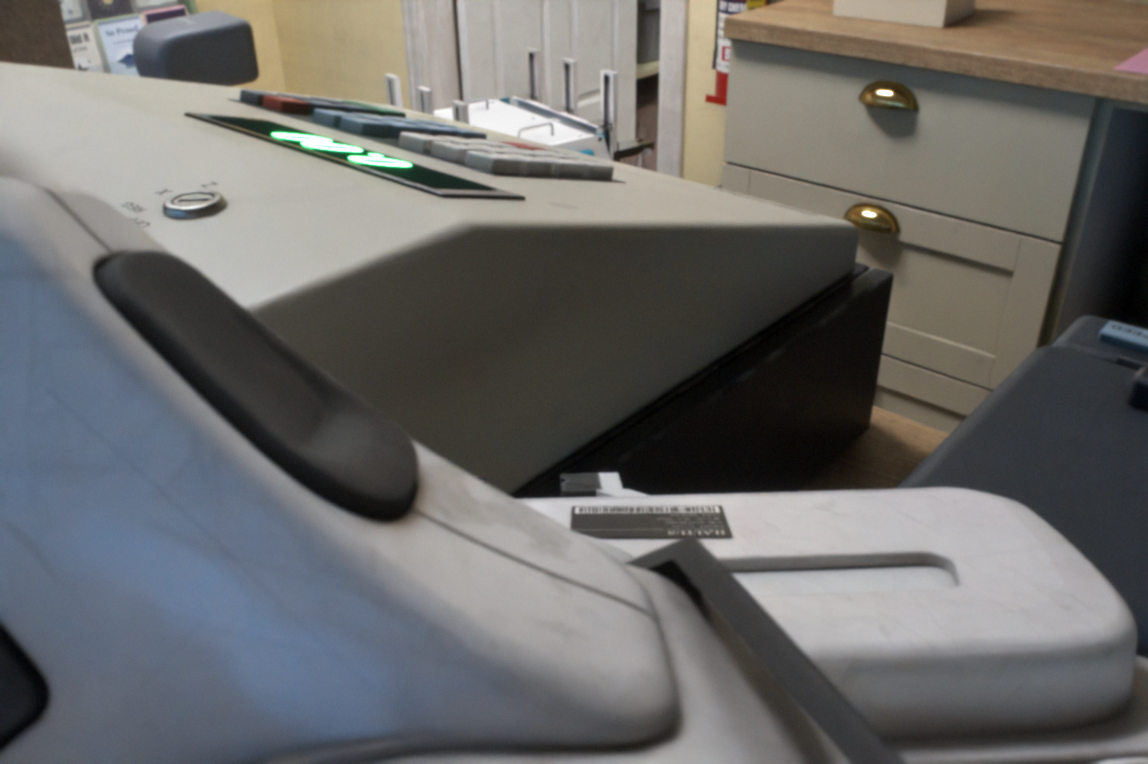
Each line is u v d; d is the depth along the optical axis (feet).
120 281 0.244
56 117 1.380
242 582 0.221
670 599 0.312
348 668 0.217
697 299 1.367
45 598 0.228
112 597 0.225
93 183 1.130
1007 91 4.809
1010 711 0.450
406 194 1.094
